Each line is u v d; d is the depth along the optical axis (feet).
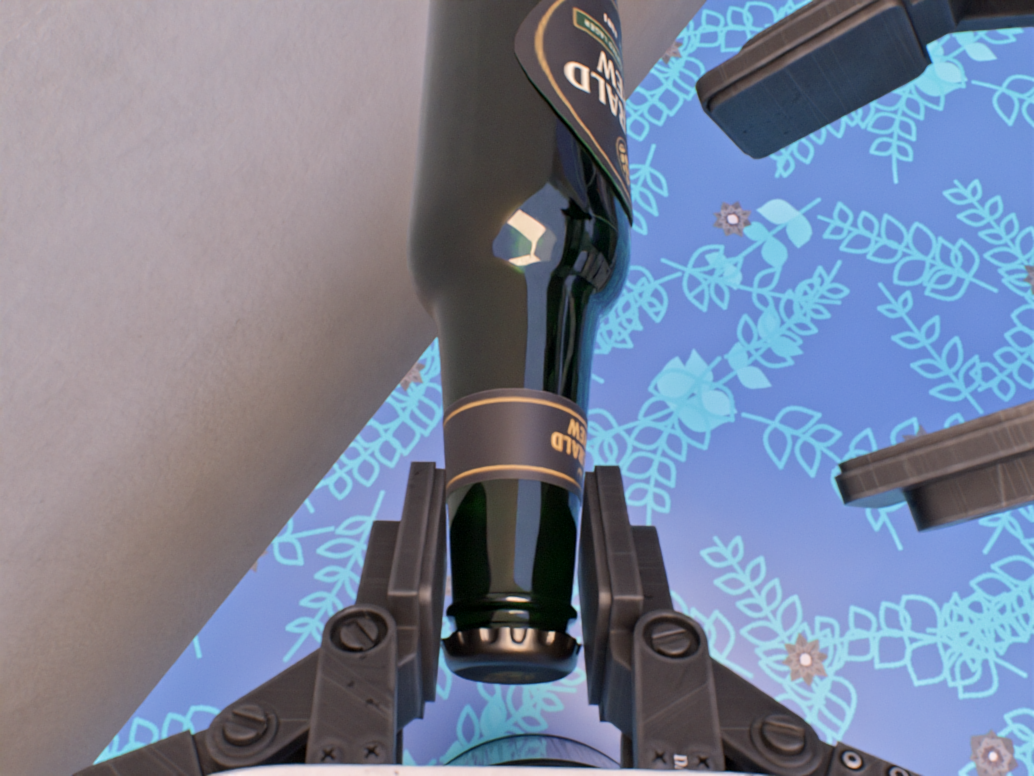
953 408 1.734
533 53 0.721
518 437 0.600
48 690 2.513
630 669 0.466
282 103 1.733
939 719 1.580
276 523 3.385
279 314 2.294
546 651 0.544
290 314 2.351
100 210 1.477
